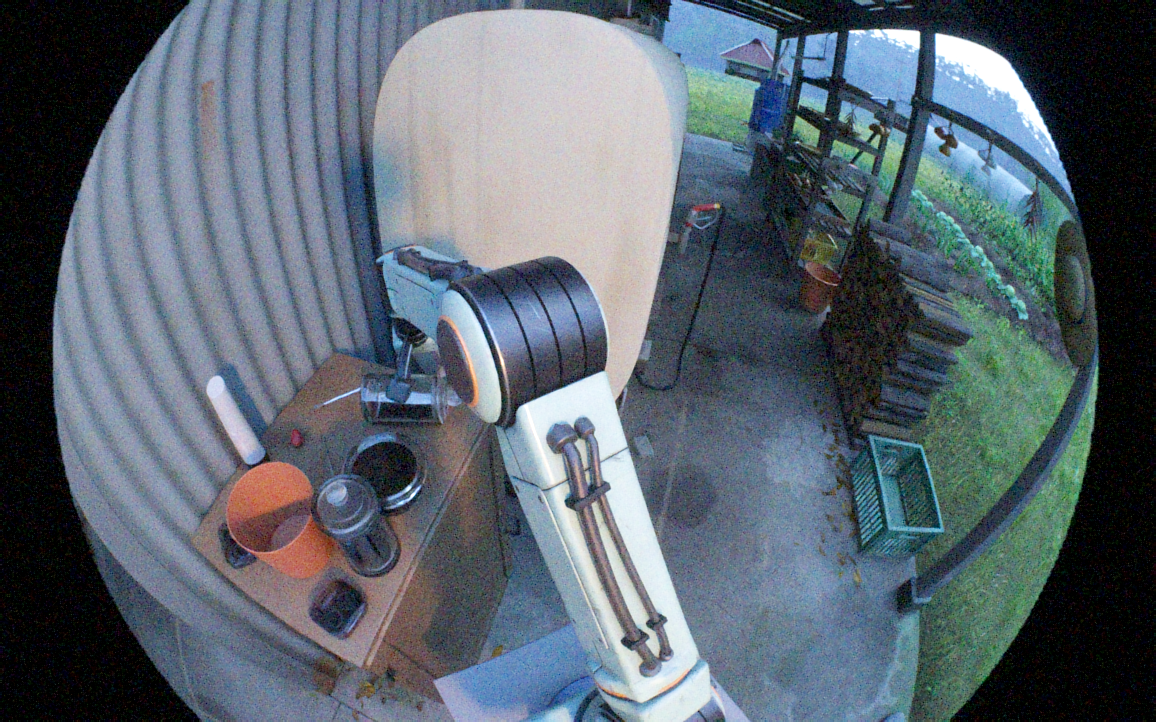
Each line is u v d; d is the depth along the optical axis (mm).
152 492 382
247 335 587
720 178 4731
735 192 4374
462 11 868
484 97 545
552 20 460
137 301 337
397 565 504
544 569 1294
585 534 180
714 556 1357
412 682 535
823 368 2181
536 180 607
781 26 4678
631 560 189
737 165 5405
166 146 310
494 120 564
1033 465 642
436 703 908
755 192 4503
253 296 570
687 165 4990
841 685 929
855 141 2131
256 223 544
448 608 696
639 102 509
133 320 338
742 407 1917
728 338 2309
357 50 598
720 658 1072
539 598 1216
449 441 672
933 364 1410
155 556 352
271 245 583
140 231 315
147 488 371
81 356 226
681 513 1487
